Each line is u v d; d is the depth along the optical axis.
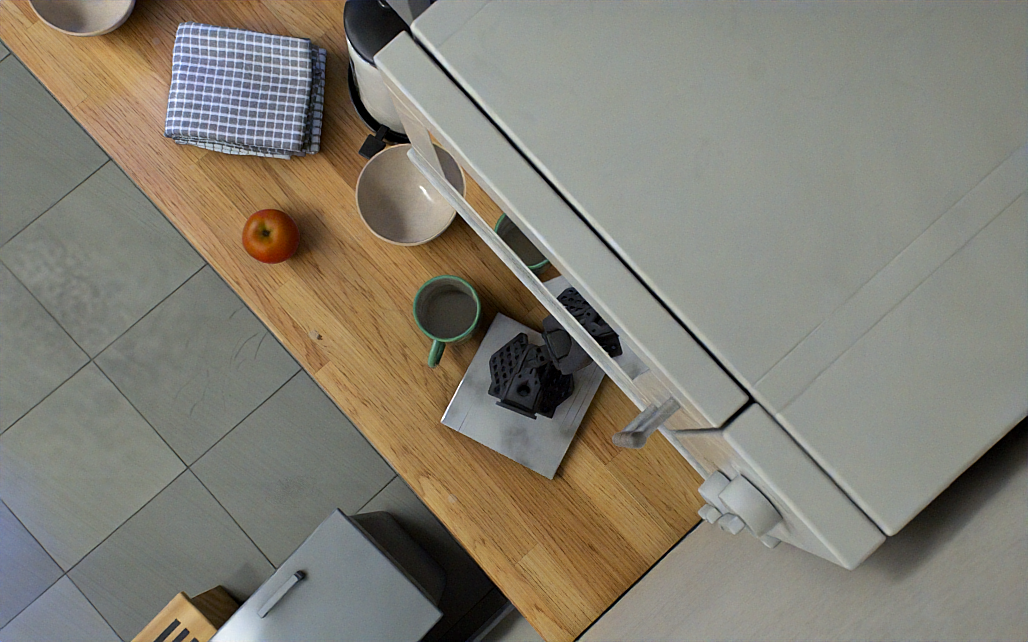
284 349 2.265
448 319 1.344
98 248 2.297
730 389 0.658
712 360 0.661
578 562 1.311
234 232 1.368
